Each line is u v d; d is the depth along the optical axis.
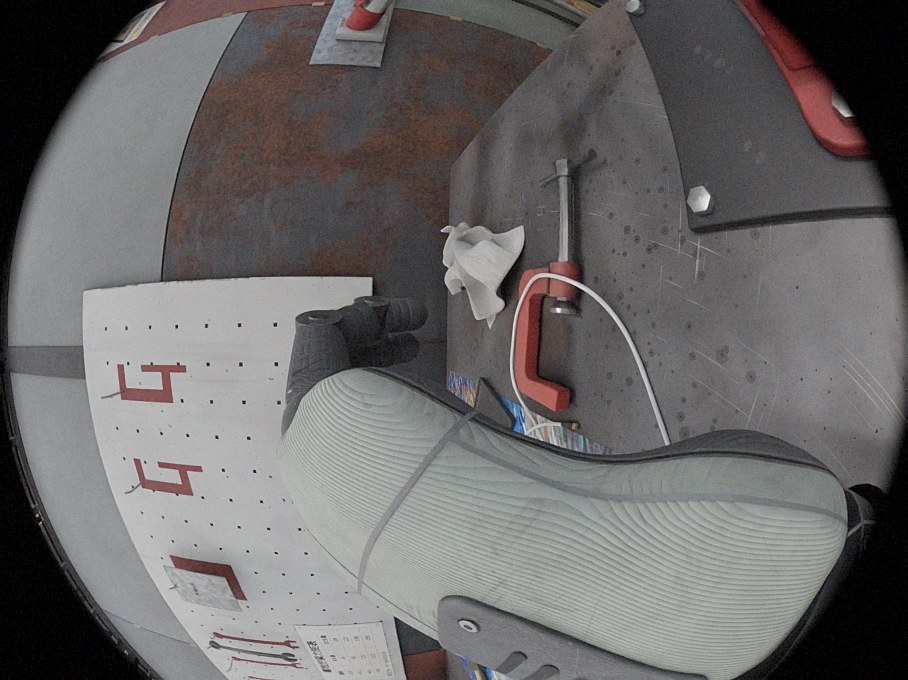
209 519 0.505
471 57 0.645
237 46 0.430
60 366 0.338
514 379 0.353
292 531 0.575
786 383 0.102
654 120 0.167
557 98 0.270
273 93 0.500
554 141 0.288
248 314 0.527
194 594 0.434
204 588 0.447
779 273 0.104
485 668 0.432
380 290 0.632
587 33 0.199
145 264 0.446
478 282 0.420
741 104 0.090
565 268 0.259
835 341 0.072
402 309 0.121
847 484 0.052
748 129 0.093
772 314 0.111
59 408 0.335
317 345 0.074
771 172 0.089
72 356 0.360
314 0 0.469
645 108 0.171
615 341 0.234
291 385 0.059
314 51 0.506
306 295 0.563
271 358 0.549
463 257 0.402
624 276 0.222
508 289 0.403
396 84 0.593
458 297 0.584
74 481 0.343
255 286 0.527
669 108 0.141
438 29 0.604
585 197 0.256
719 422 0.143
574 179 0.267
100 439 0.390
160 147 0.414
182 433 0.485
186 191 0.465
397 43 0.576
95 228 0.367
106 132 0.317
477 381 0.503
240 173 0.506
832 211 0.060
